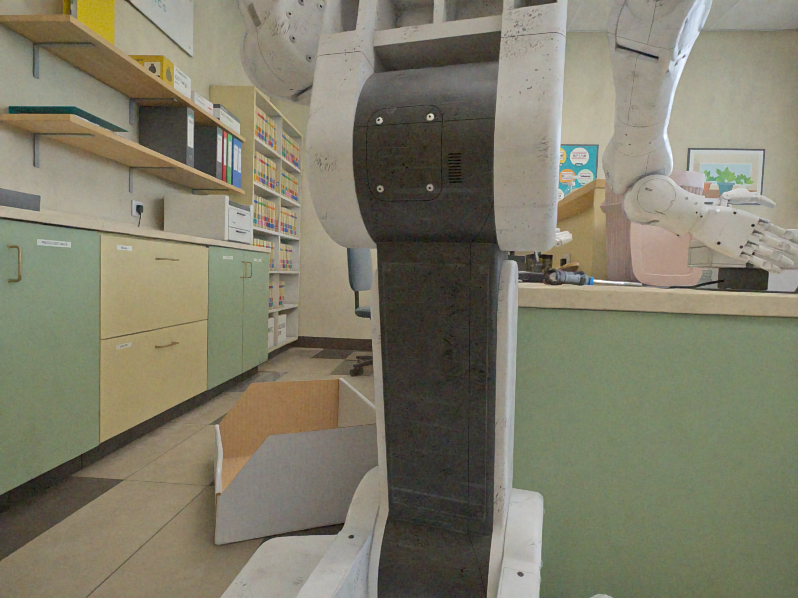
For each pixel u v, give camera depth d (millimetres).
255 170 3440
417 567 461
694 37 602
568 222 2249
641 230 1212
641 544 688
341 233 412
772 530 673
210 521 1398
